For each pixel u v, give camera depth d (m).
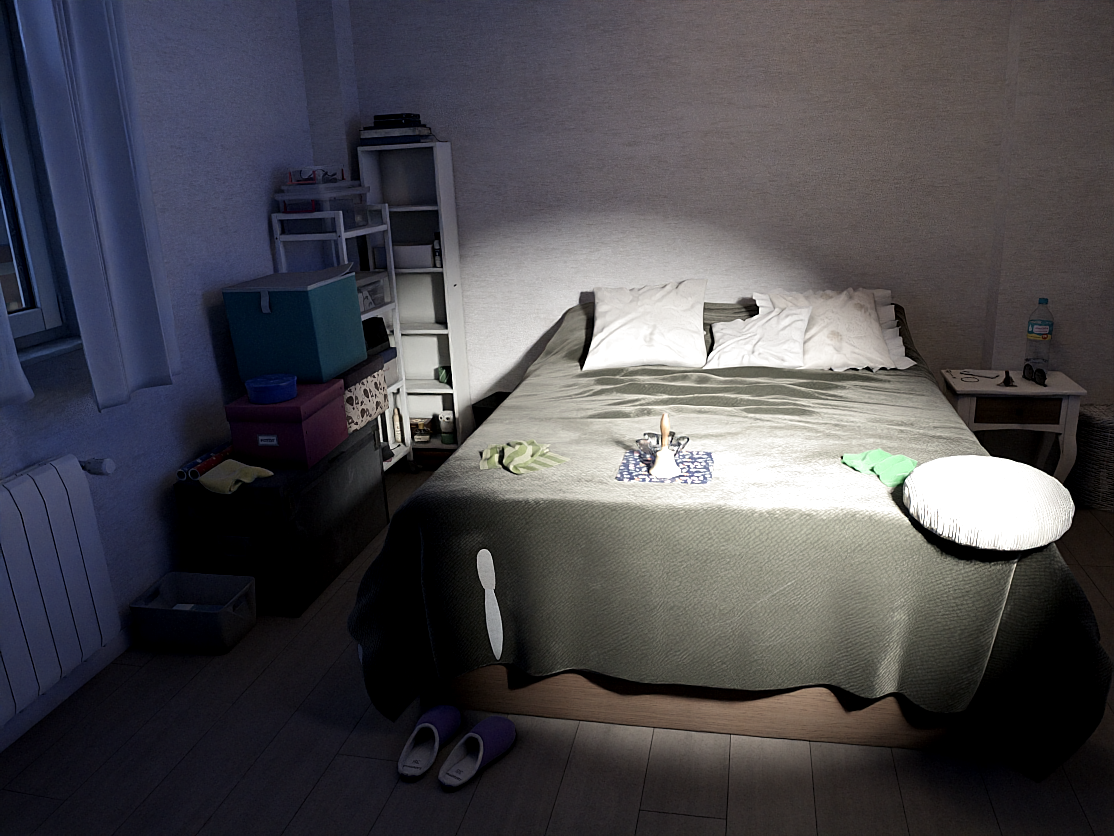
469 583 2.150
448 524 2.100
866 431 2.483
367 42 3.711
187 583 2.791
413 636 2.162
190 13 2.880
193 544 2.794
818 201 3.517
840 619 1.961
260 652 2.601
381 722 2.250
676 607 2.012
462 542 2.113
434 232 3.727
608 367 3.316
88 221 2.122
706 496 2.076
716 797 1.929
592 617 2.094
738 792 1.941
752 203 3.575
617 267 3.776
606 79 3.550
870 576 1.905
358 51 3.731
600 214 3.723
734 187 3.571
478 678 2.243
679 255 3.704
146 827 1.905
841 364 3.159
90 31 2.146
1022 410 3.126
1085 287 3.249
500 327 3.974
